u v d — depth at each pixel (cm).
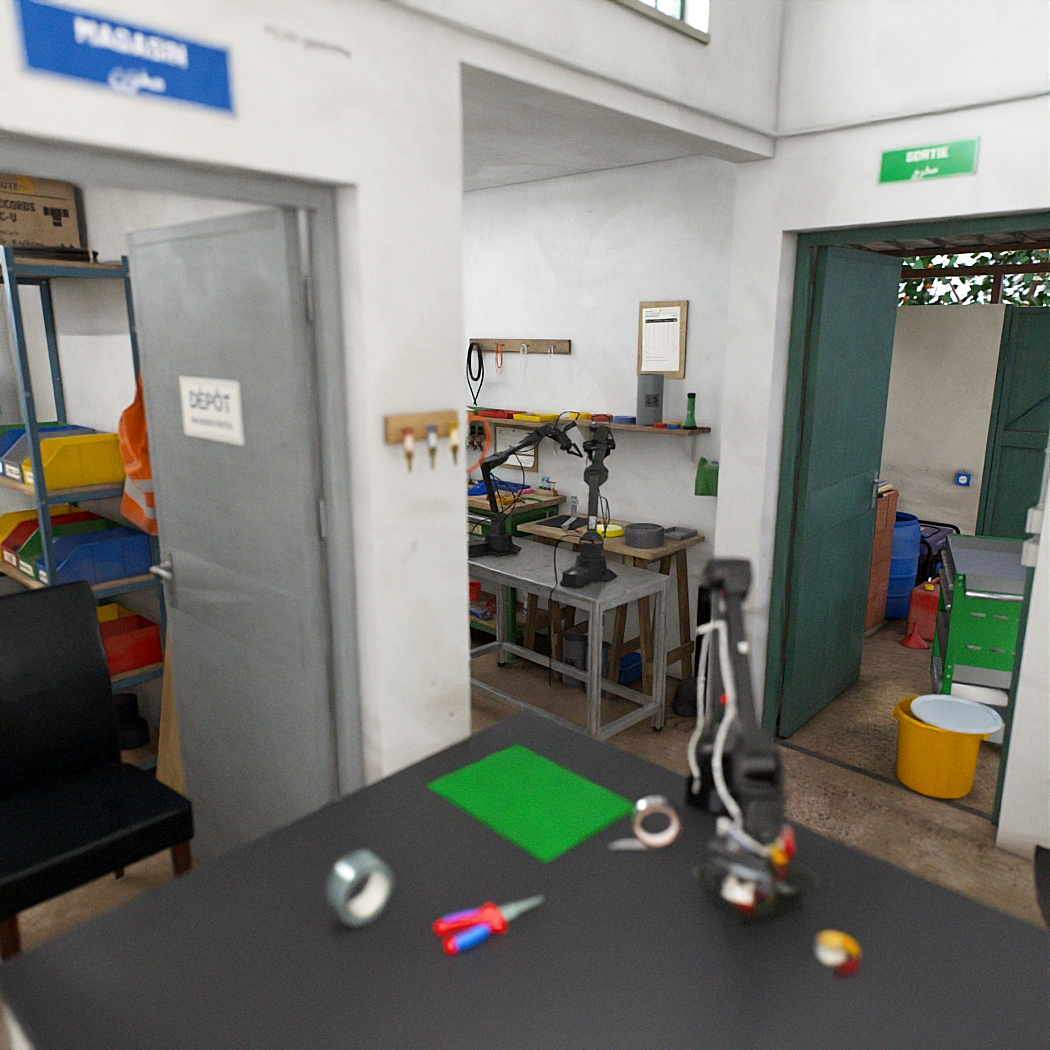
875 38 273.8
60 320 343.7
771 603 347.9
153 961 140.2
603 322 421.1
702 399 390.0
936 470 575.6
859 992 134.0
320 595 206.4
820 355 326.5
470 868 163.7
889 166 276.7
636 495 425.3
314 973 137.4
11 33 129.0
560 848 169.3
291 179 172.9
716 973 137.5
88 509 359.1
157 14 143.6
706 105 266.4
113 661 309.1
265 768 234.9
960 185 264.1
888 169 277.1
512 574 356.8
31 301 362.2
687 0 262.7
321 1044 124.0
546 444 461.3
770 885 140.5
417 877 161.0
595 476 350.4
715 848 135.7
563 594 335.1
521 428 470.9
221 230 202.0
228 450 218.4
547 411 456.7
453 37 189.7
